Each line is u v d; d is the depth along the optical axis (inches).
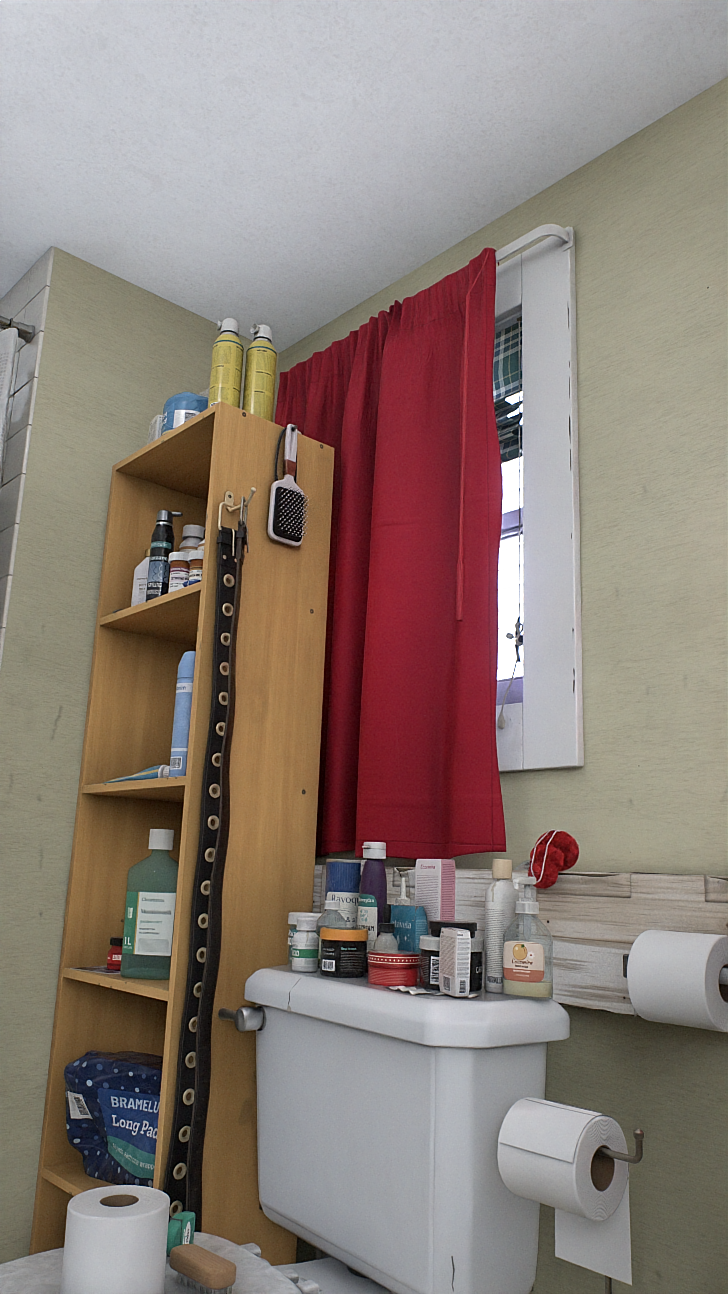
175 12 58.49
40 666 74.67
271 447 71.47
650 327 62.51
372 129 67.10
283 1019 56.04
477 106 64.76
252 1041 62.68
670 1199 50.94
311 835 68.51
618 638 59.92
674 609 57.33
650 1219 51.55
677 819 54.67
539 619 63.94
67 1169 67.43
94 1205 41.91
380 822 65.83
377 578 70.82
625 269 64.98
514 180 71.49
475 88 63.29
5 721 72.17
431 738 66.31
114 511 79.54
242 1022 56.88
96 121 67.31
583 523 63.66
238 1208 60.17
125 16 58.90
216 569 66.42
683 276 61.31
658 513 59.42
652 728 56.96
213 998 59.09
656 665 57.54
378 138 67.90
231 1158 60.37
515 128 66.54
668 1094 52.08
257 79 63.22
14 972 69.83
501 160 69.55
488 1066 45.95
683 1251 49.92
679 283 61.44
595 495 63.34
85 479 79.76
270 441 71.49
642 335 62.88
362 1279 49.67
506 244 74.32
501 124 66.23
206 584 65.67
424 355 74.22
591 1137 38.71
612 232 66.46
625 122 65.65
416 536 70.28
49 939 71.93
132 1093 66.29
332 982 52.85
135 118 66.91
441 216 75.68
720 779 53.19
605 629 60.78
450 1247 44.04
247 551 65.47
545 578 64.20
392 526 71.25
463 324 72.12
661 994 44.00
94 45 61.07
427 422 72.42
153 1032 74.91
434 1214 44.47
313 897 71.10
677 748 55.50
